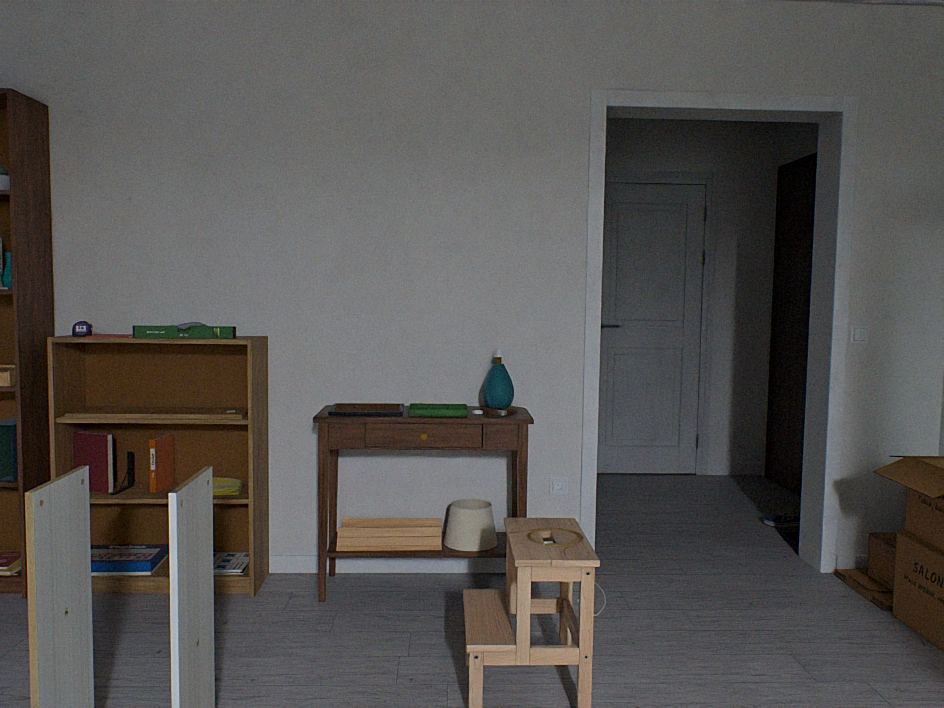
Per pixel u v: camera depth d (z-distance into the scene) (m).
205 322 3.331
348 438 3.058
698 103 3.335
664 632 2.868
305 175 3.301
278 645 2.717
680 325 5.337
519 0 3.283
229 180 3.290
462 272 3.360
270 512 3.404
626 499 4.732
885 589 3.217
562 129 3.331
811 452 3.617
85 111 3.245
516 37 3.294
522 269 3.369
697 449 5.398
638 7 3.306
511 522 2.543
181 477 3.359
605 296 5.291
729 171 5.274
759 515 4.427
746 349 5.371
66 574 1.917
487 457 3.425
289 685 2.444
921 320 3.460
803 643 2.794
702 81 3.340
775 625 2.944
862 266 3.430
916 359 3.472
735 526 4.208
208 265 3.313
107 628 2.833
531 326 3.390
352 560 3.423
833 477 3.485
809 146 4.786
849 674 2.568
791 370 4.963
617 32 3.310
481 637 2.247
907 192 3.413
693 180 5.256
